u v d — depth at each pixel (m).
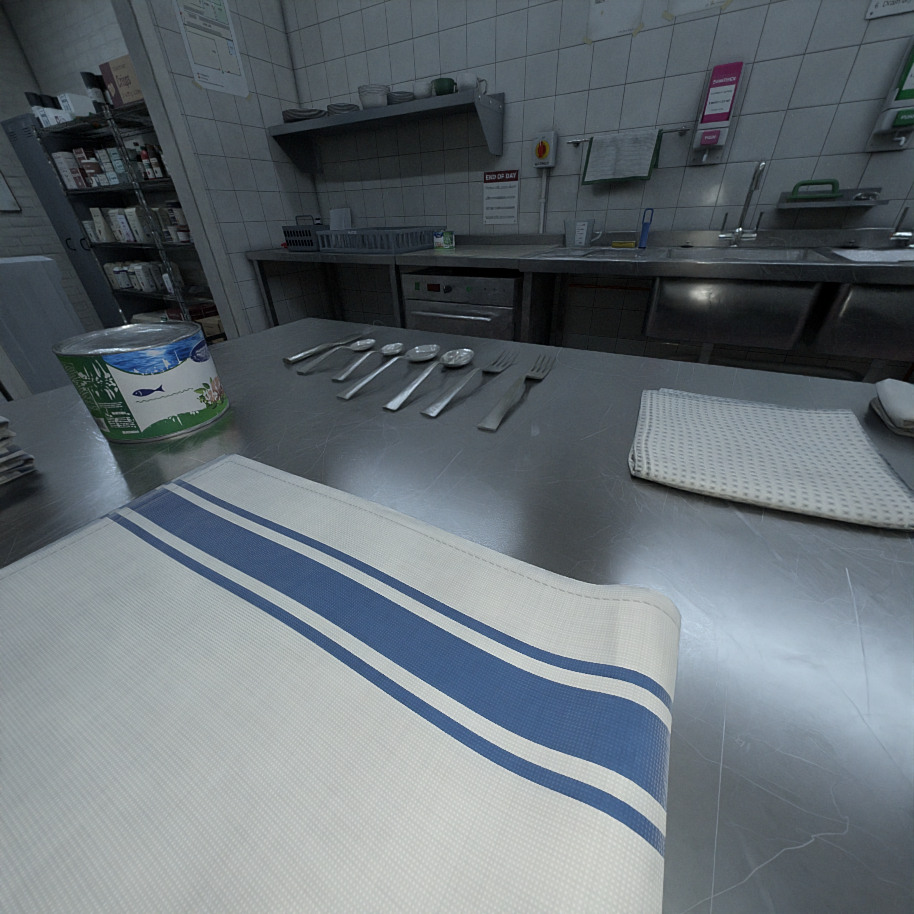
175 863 0.114
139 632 0.177
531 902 0.100
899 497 0.235
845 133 1.426
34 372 2.600
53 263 2.503
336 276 2.851
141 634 0.177
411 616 0.180
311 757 0.134
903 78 1.270
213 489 0.267
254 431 0.354
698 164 1.639
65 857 0.116
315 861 0.113
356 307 2.897
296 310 2.670
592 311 2.120
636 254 1.475
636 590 0.174
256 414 0.384
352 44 2.074
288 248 2.192
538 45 1.717
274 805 0.124
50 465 0.314
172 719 0.146
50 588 0.200
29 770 0.134
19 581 0.203
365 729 0.141
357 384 0.426
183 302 3.160
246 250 2.285
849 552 0.212
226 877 0.111
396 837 0.117
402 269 2.561
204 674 0.160
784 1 1.356
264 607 0.187
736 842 0.118
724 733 0.142
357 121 1.933
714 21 1.450
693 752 0.137
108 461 0.316
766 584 0.196
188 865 0.113
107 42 2.855
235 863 0.113
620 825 0.109
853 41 1.327
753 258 1.626
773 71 1.438
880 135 1.383
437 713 0.145
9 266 2.379
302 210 2.541
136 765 0.134
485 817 0.119
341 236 1.968
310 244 2.119
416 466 0.297
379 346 0.570
